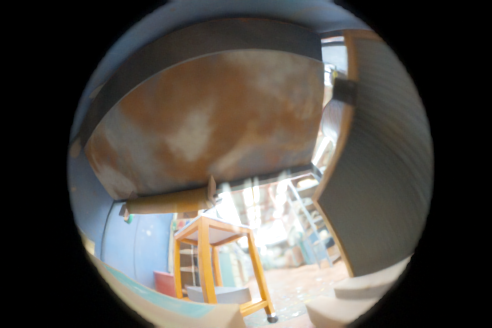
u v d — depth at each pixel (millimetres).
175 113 285
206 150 396
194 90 259
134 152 305
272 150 458
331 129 472
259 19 129
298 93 323
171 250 966
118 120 198
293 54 227
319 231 1864
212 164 440
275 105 343
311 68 261
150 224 864
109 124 178
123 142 259
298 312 229
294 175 535
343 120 151
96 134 145
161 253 820
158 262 686
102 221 225
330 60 385
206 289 235
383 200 88
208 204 393
